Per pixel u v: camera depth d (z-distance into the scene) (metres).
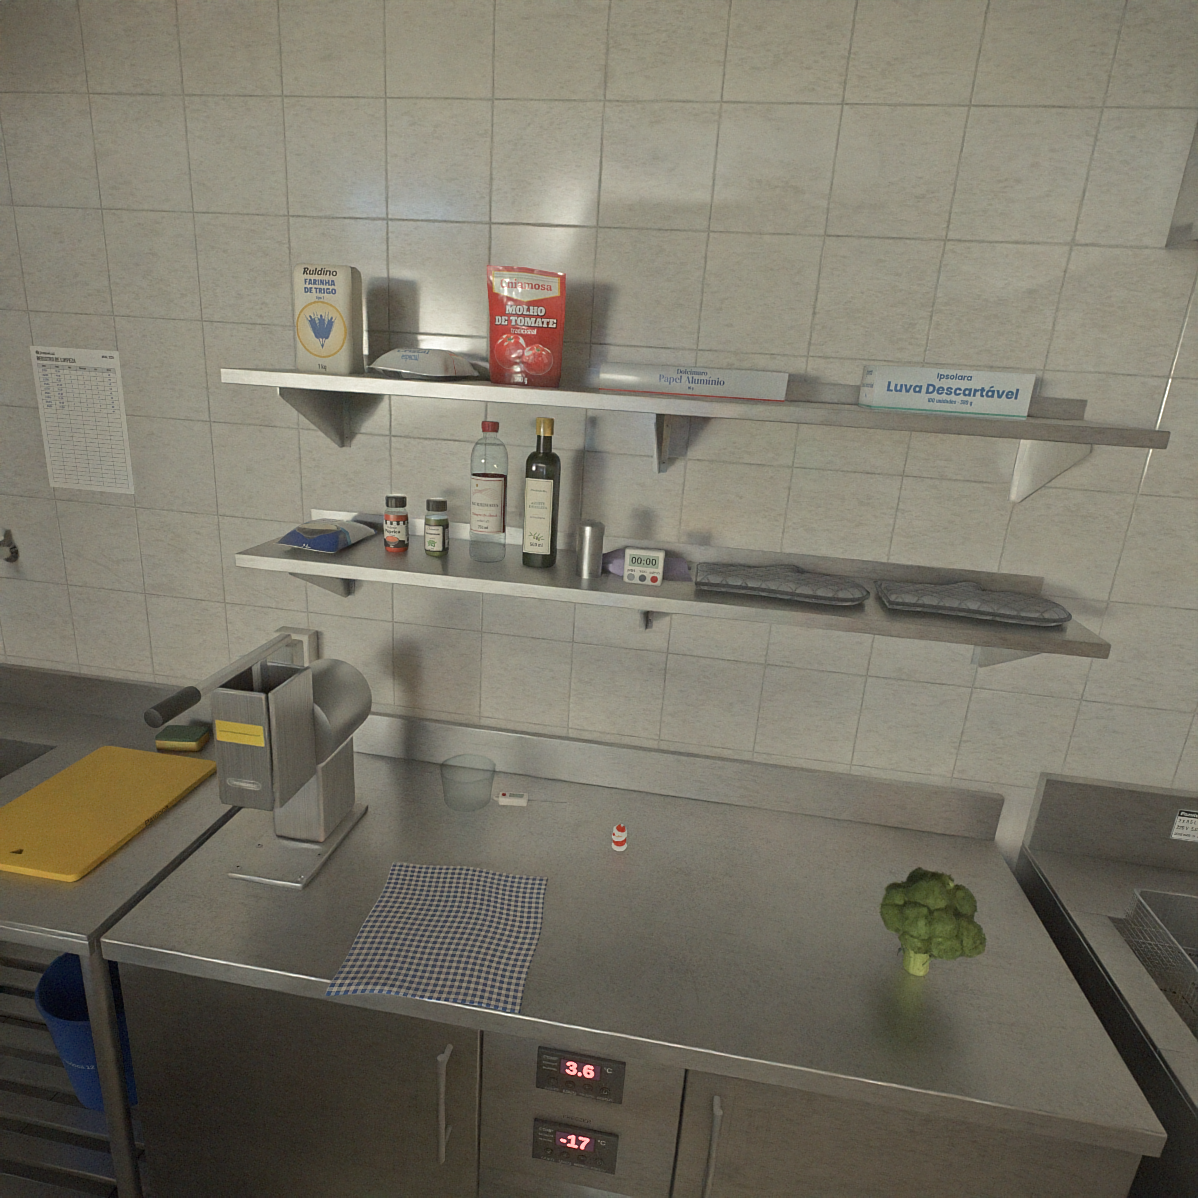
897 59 1.241
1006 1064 1.049
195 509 1.676
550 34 1.311
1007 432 1.113
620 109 1.325
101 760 1.632
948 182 1.277
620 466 1.498
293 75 1.396
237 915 1.235
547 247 1.407
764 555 1.496
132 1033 1.250
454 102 1.365
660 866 1.422
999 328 1.325
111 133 1.479
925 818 1.578
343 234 1.460
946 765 1.560
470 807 1.572
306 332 1.347
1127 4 1.174
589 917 1.279
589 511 1.533
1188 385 1.302
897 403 1.198
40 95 1.480
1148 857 1.513
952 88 1.240
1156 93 1.198
